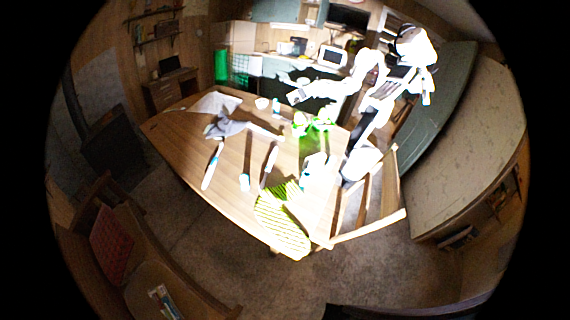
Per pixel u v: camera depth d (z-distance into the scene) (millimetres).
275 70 1729
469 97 520
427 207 1019
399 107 4468
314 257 975
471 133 555
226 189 456
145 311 207
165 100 1354
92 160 479
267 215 413
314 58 1875
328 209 782
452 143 822
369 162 1232
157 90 1175
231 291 715
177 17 947
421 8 509
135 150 976
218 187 456
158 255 536
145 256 493
